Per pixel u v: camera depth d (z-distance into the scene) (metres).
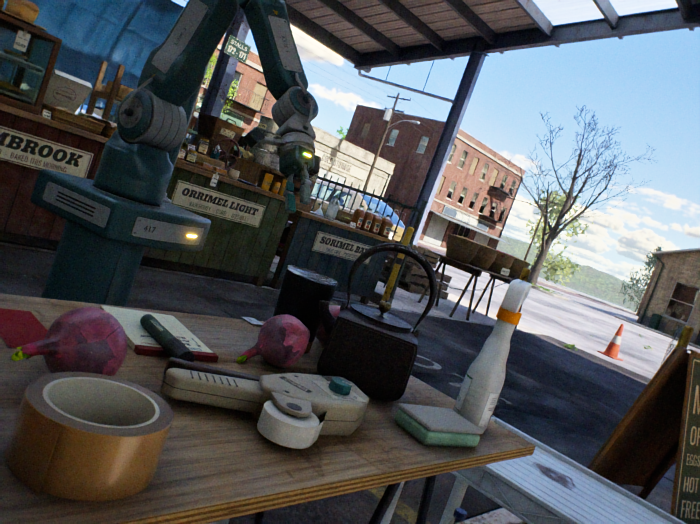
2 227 3.868
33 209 3.968
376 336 0.832
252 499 0.484
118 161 1.251
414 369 4.494
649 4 9.586
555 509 1.243
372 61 13.468
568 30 10.645
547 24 10.632
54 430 0.392
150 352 0.710
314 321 0.944
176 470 0.483
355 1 11.258
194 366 0.645
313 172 1.106
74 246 1.261
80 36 6.865
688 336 4.831
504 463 1.444
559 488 1.409
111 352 0.554
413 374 4.334
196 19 1.242
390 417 0.797
